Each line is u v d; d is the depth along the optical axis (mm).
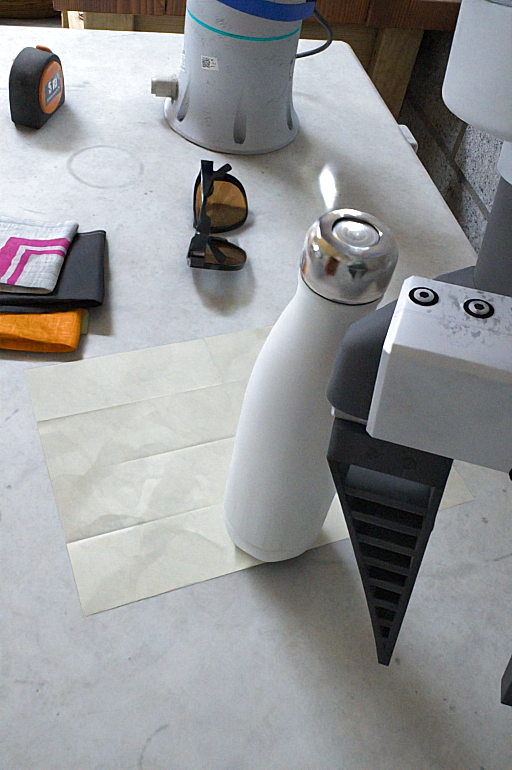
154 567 483
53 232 670
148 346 610
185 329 629
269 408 383
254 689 442
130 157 783
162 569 483
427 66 1272
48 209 707
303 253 330
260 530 458
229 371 605
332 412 230
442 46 1219
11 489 505
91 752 407
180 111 825
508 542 537
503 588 512
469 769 430
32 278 614
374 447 225
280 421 382
